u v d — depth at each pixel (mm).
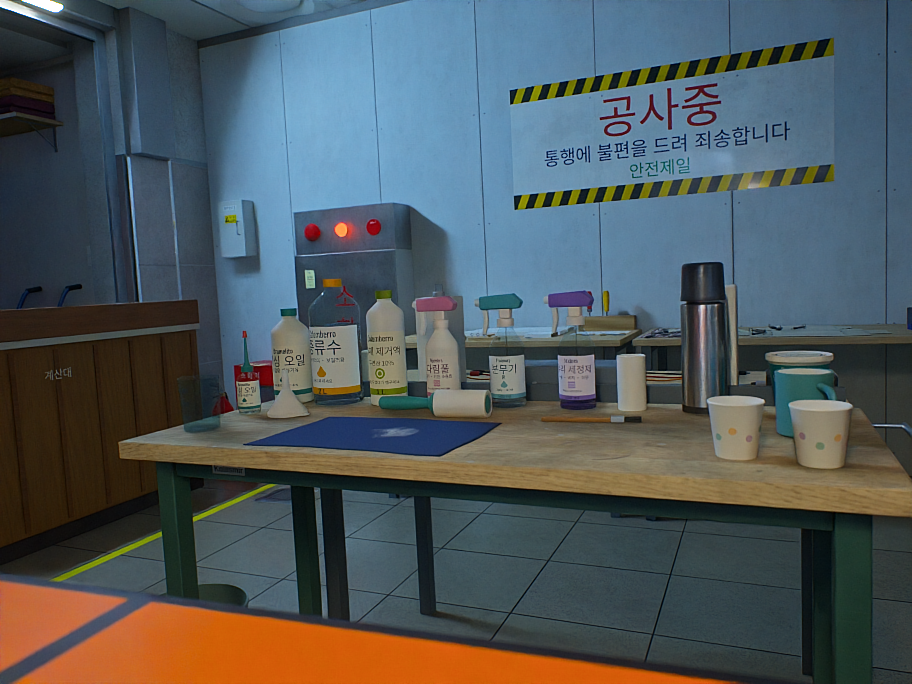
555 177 3633
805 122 3162
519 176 3707
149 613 482
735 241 3325
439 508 3312
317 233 3975
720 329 1203
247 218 4346
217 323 4584
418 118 3904
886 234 3085
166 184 4202
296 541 1636
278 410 1404
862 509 790
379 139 4011
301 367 1560
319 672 397
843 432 861
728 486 845
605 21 3462
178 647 433
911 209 3037
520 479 950
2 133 4376
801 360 1134
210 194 4525
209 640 440
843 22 3069
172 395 3666
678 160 3389
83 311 3168
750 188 3277
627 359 1289
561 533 2911
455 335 1615
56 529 3078
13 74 4373
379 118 3998
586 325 3517
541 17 3583
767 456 938
